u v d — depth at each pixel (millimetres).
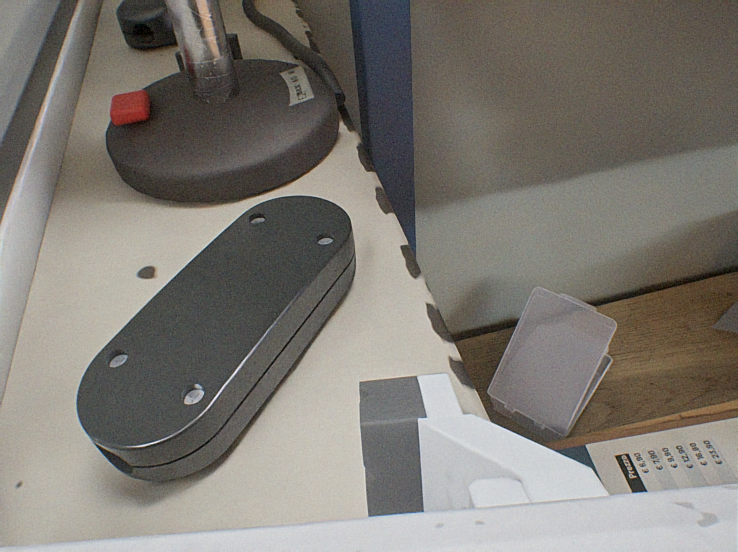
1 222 177
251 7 322
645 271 834
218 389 123
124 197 214
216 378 125
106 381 128
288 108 219
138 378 127
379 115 486
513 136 612
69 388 153
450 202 653
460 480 73
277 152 202
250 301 141
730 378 715
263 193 209
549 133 621
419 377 92
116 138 215
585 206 712
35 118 221
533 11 523
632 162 681
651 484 559
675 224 779
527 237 723
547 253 754
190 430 119
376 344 156
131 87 279
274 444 137
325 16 480
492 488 60
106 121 257
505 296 792
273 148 203
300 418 141
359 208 199
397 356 153
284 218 165
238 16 337
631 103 622
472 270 739
